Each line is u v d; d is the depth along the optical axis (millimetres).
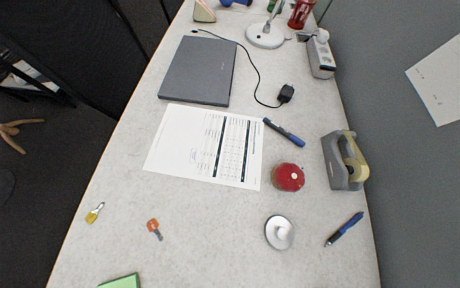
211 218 269
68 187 939
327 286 231
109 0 446
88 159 1026
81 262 229
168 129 341
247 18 567
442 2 188
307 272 239
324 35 426
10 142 927
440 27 193
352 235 265
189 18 547
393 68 270
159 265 235
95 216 258
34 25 277
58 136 1088
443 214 173
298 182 259
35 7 275
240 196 288
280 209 281
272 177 295
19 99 1140
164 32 1696
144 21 1786
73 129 1118
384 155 273
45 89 950
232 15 571
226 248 250
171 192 285
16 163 983
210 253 246
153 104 370
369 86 324
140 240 249
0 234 794
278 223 260
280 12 593
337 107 395
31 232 815
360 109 343
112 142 322
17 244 782
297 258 248
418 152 216
